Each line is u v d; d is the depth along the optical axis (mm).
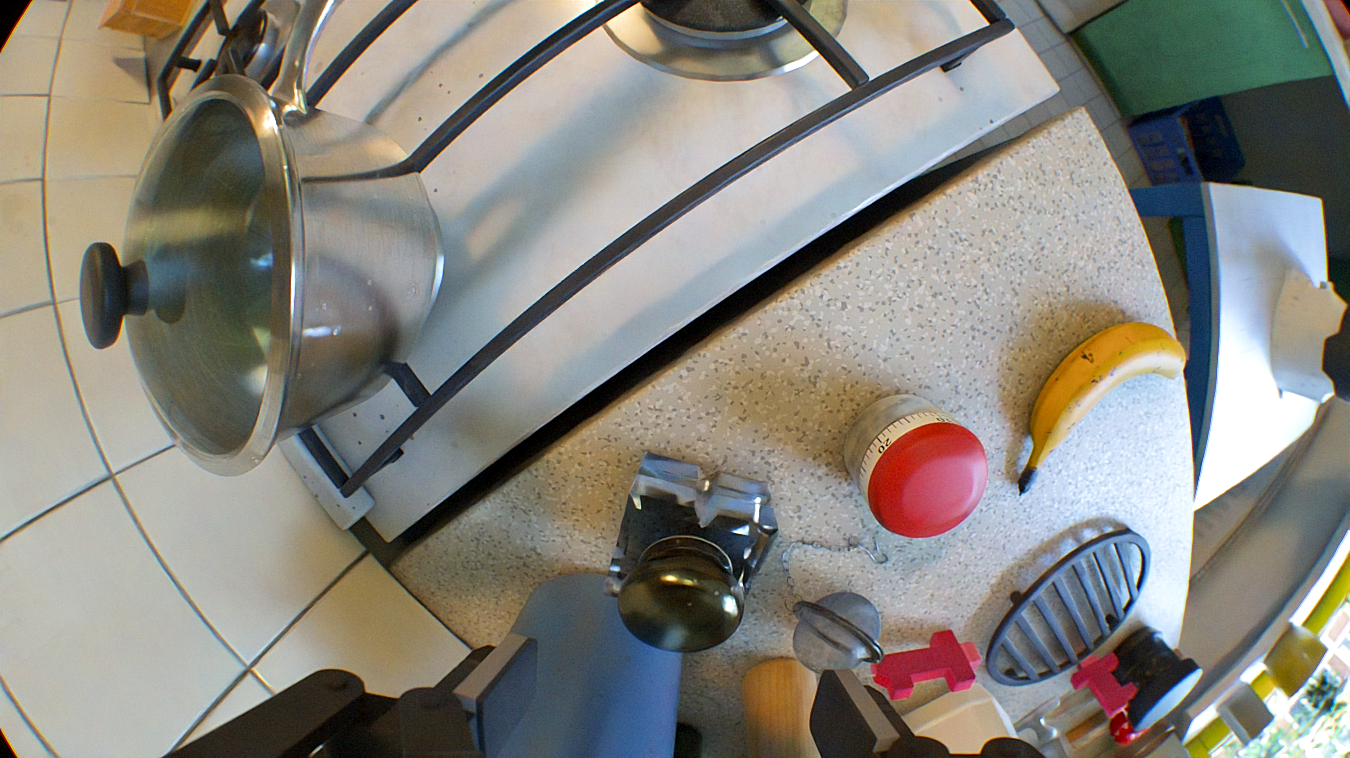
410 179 169
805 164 211
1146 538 252
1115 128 840
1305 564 243
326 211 117
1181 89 496
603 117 209
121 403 143
